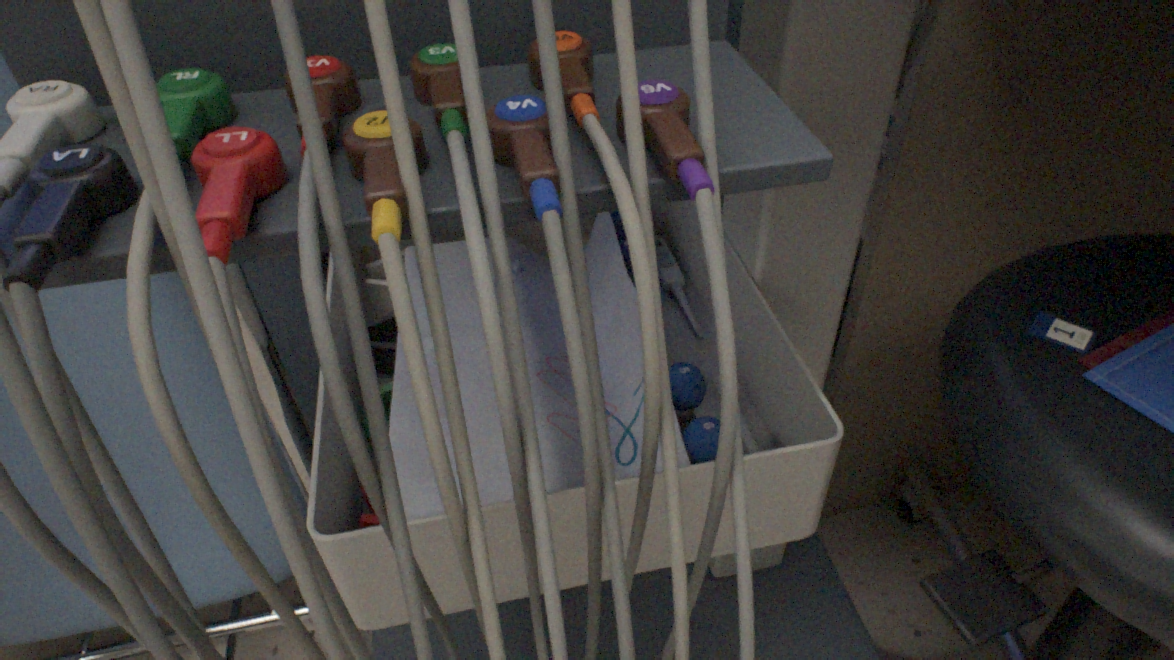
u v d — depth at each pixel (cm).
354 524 44.9
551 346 54.7
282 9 11.9
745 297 50.0
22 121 15.2
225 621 73.5
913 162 62.3
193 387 58.0
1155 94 63.1
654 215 68.4
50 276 13.2
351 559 36.5
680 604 16.1
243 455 63.9
